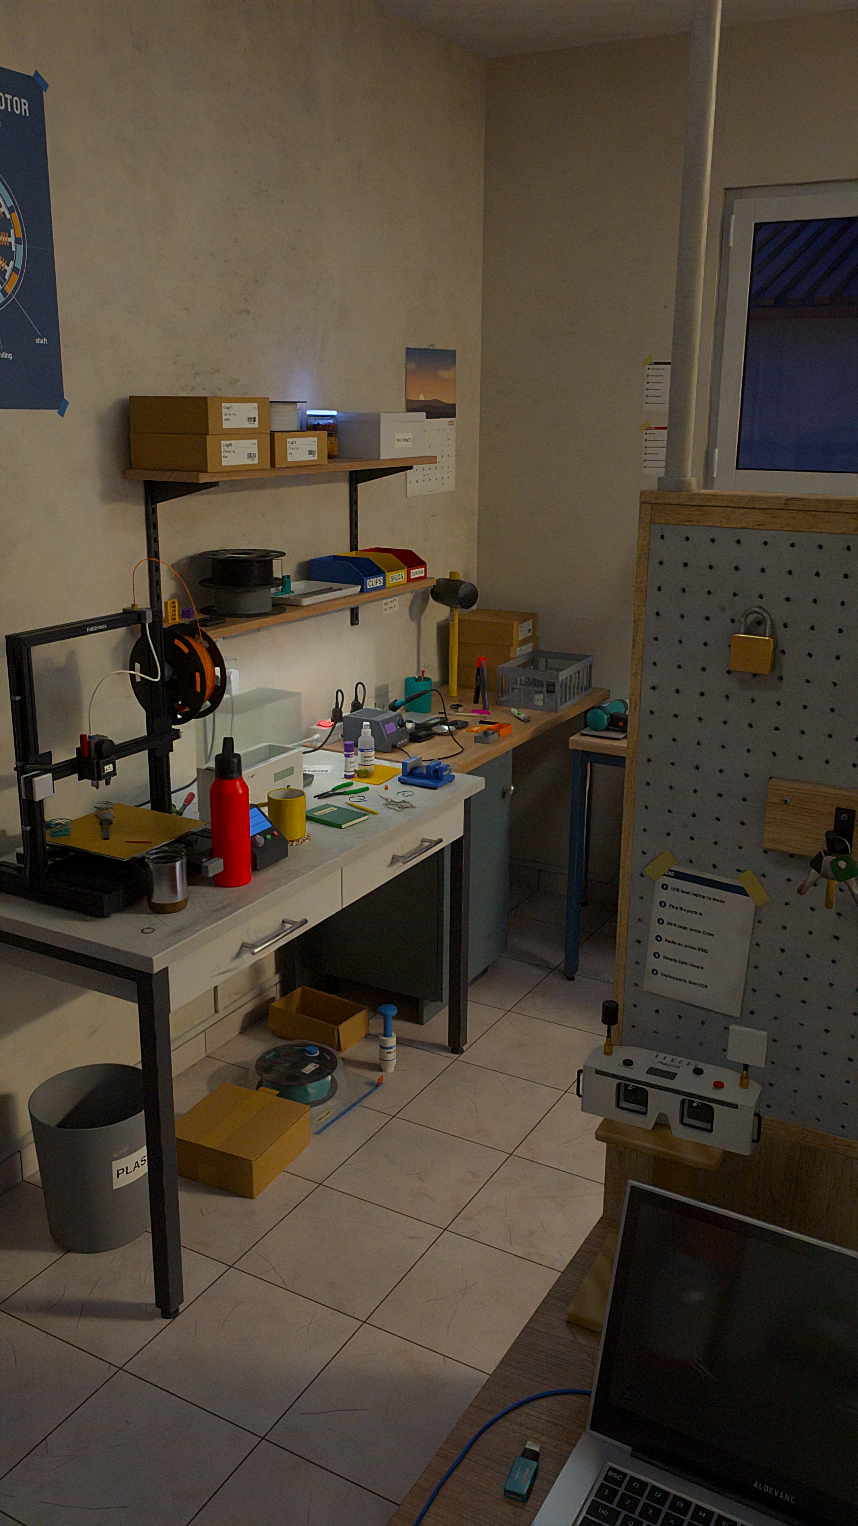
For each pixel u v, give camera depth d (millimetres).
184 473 2606
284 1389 2164
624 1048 1275
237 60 2837
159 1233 2273
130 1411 2116
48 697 2609
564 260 3810
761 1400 1057
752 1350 1065
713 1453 1071
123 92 2557
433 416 3802
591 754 3463
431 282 3691
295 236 3106
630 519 3898
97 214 2541
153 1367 2210
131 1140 2454
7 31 2296
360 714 3329
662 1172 1295
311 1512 1929
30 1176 2743
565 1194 2696
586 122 3682
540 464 4001
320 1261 2481
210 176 2812
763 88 3431
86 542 2640
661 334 3719
